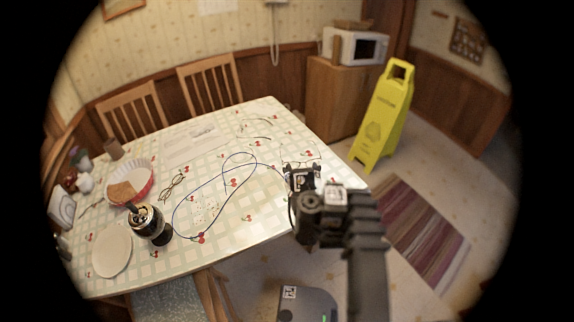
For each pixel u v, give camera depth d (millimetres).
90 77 807
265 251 1149
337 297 918
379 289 177
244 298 931
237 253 452
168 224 491
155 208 420
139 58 947
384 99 1249
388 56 2277
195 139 787
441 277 878
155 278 378
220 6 988
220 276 859
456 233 1084
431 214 1242
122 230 456
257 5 1088
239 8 1053
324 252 1130
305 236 329
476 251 934
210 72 1278
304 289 841
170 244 453
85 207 513
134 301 499
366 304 167
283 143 750
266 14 1162
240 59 1321
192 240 466
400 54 2124
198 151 728
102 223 475
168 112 1306
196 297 558
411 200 1357
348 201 280
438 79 1832
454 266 905
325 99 1569
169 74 1123
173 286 574
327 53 1447
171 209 536
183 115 1388
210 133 813
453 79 1637
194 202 557
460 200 1301
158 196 571
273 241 1199
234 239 473
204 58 1178
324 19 1369
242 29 1170
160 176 636
